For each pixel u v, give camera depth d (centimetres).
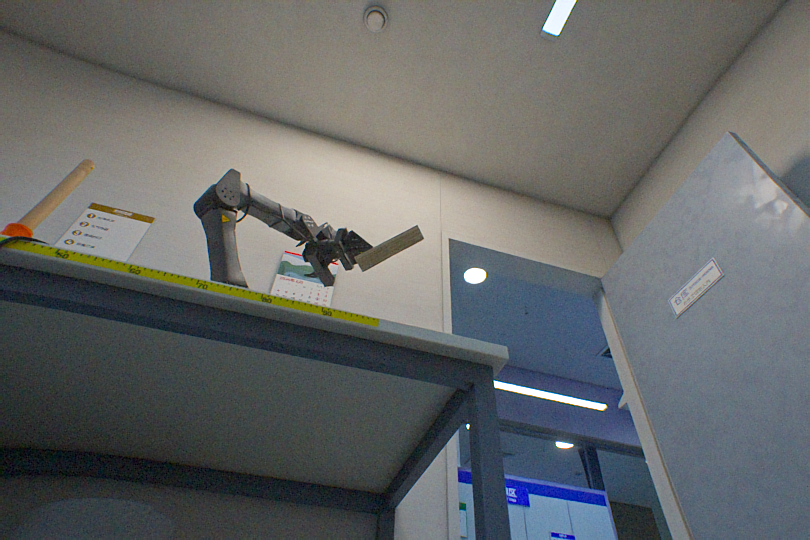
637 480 685.9
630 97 240.7
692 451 168.0
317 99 244.6
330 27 221.0
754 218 167.0
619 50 225.4
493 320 452.7
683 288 189.7
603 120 249.4
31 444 114.9
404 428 108.0
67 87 217.5
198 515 120.9
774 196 162.1
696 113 242.5
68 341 87.9
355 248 128.7
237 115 244.7
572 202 285.0
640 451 488.4
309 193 220.6
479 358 89.2
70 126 201.3
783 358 145.9
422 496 141.7
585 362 495.0
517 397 476.9
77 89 218.8
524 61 229.6
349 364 83.7
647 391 195.3
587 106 244.3
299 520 127.2
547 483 412.5
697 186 196.4
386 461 119.5
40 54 226.9
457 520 139.0
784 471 139.4
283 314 81.6
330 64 232.5
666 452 178.6
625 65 230.1
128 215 178.4
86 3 218.9
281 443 113.9
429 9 215.0
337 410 103.1
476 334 467.9
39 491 115.9
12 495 114.7
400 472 121.4
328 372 93.3
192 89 242.6
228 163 216.9
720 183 185.2
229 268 104.0
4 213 163.7
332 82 238.4
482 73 233.9
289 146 240.7
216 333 78.3
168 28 223.2
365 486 130.0
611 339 233.0
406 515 136.6
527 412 468.3
